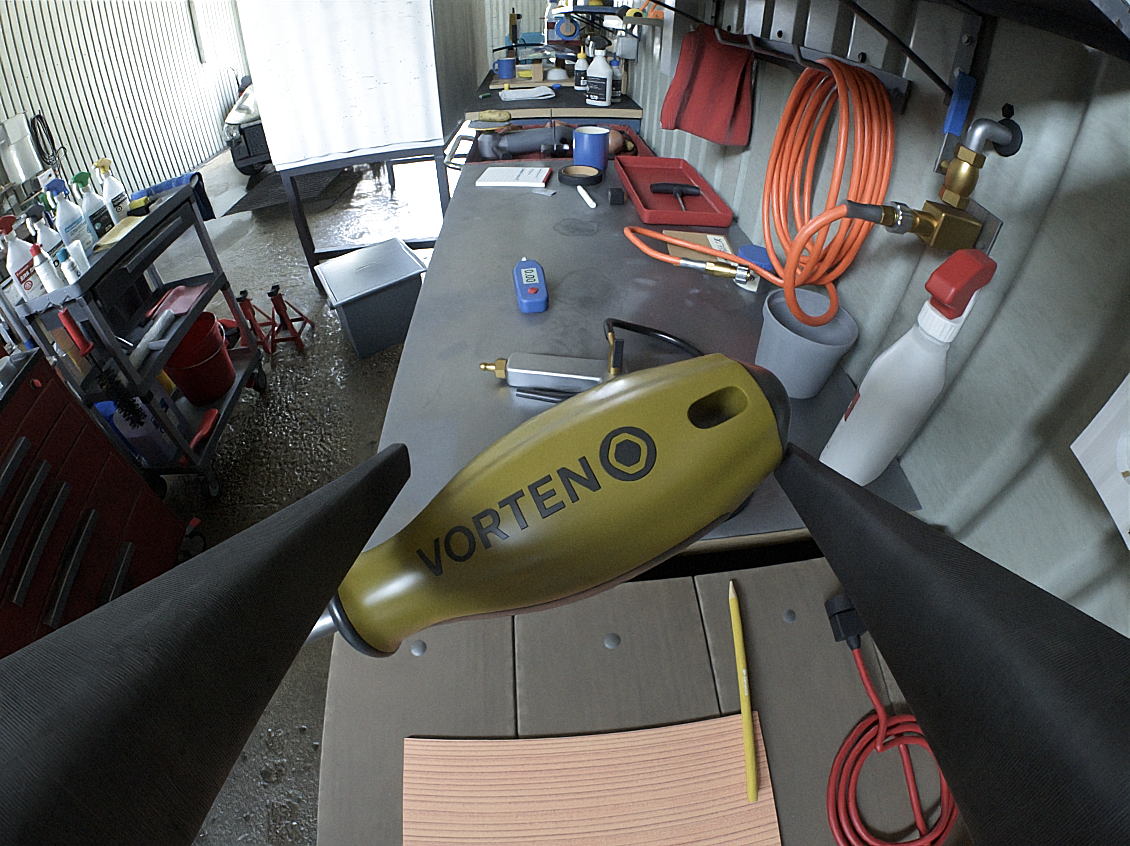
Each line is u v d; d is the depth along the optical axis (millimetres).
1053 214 212
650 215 772
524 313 601
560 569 81
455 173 3406
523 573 81
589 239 745
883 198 390
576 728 274
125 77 3049
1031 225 244
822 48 443
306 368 1841
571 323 587
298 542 63
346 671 292
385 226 2754
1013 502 284
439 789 241
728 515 88
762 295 644
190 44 3962
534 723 276
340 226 2808
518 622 323
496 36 6059
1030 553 261
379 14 1290
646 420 82
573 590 83
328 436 1593
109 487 846
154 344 1127
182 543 1146
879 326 476
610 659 305
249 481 1453
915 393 320
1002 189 256
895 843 192
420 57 1443
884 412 340
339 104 1540
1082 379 218
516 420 478
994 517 306
